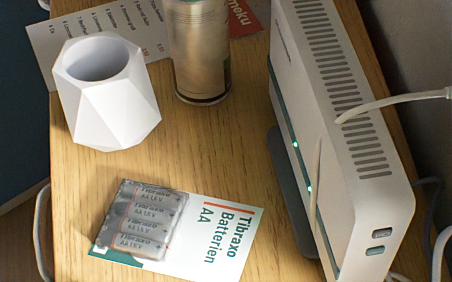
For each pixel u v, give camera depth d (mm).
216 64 641
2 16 1165
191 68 640
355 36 733
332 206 500
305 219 607
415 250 598
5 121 1359
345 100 490
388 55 751
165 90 700
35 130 1437
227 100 691
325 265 566
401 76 719
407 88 705
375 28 783
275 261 597
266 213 622
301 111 542
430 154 666
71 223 621
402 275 581
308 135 534
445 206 643
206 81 657
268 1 764
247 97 692
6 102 1323
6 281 1482
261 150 658
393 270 588
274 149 647
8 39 1212
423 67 648
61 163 656
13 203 1566
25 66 1288
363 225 453
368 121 480
